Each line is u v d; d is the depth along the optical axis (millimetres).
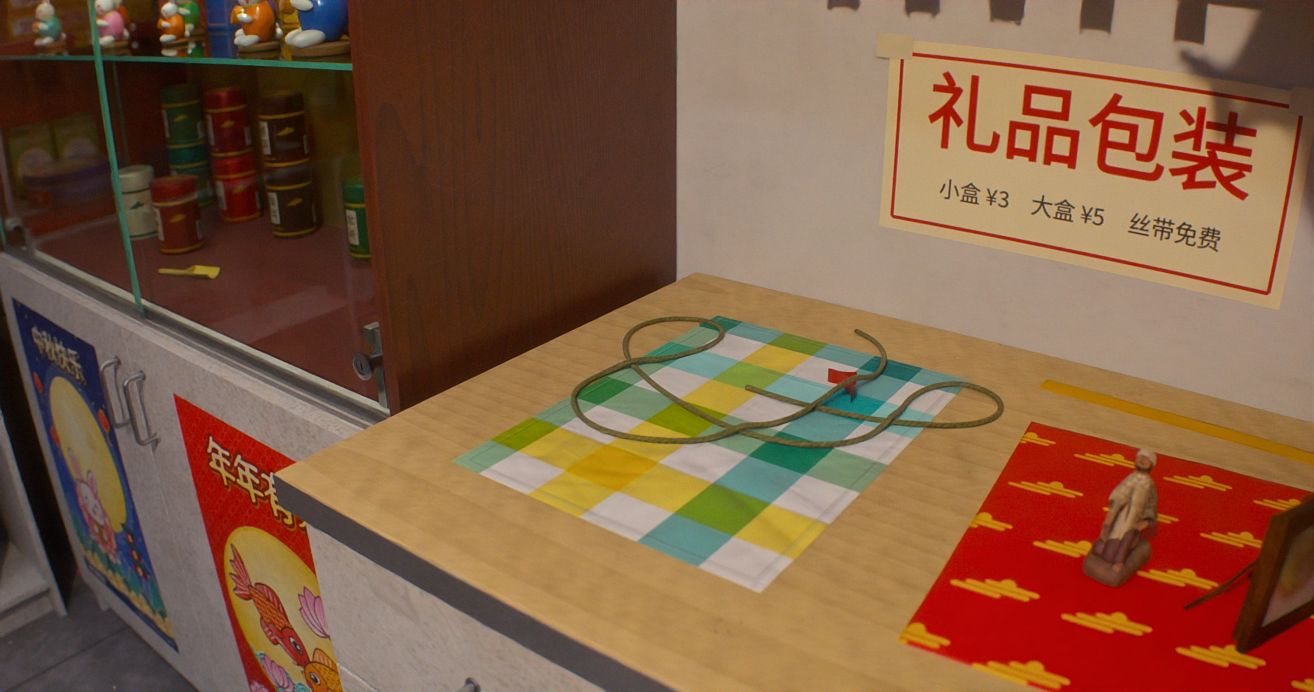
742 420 838
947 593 611
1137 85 824
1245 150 782
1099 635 564
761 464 769
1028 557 644
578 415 840
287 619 1194
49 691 1642
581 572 640
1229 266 823
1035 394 880
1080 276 921
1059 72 864
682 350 978
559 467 766
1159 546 648
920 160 981
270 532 1134
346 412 988
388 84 798
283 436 1029
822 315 1067
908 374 921
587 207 1054
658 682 545
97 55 1090
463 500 723
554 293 1043
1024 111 898
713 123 1124
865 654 560
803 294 1127
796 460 774
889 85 974
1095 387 892
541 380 917
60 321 1402
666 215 1180
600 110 1033
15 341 1614
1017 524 682
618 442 804
